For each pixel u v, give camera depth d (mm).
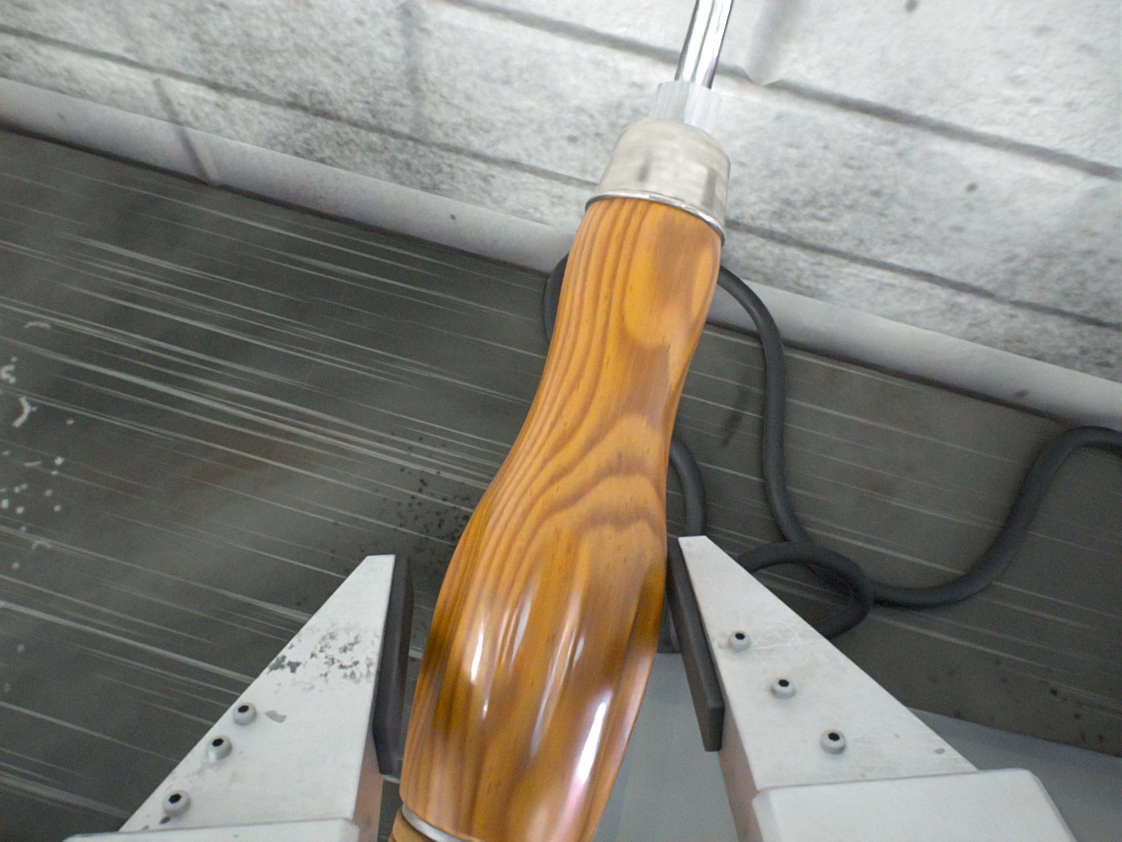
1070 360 373
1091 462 352
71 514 325
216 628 313
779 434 342
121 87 387
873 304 377
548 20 289
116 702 303
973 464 349
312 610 317
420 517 331
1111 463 352
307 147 389
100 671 306
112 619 312
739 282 366
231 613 315
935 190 308
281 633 313
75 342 349
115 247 365
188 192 376
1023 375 392
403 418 344
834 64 273
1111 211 294
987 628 326
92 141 433
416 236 429
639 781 177
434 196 395
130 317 354
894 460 348
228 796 97
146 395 342
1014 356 382
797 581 329
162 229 369
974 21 247
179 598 316
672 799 175
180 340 351
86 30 358
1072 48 246
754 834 94
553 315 355
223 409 342
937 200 312
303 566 322
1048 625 328
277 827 91
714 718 111
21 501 325
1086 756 186
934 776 95
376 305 361
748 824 101
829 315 393
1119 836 176
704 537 137
